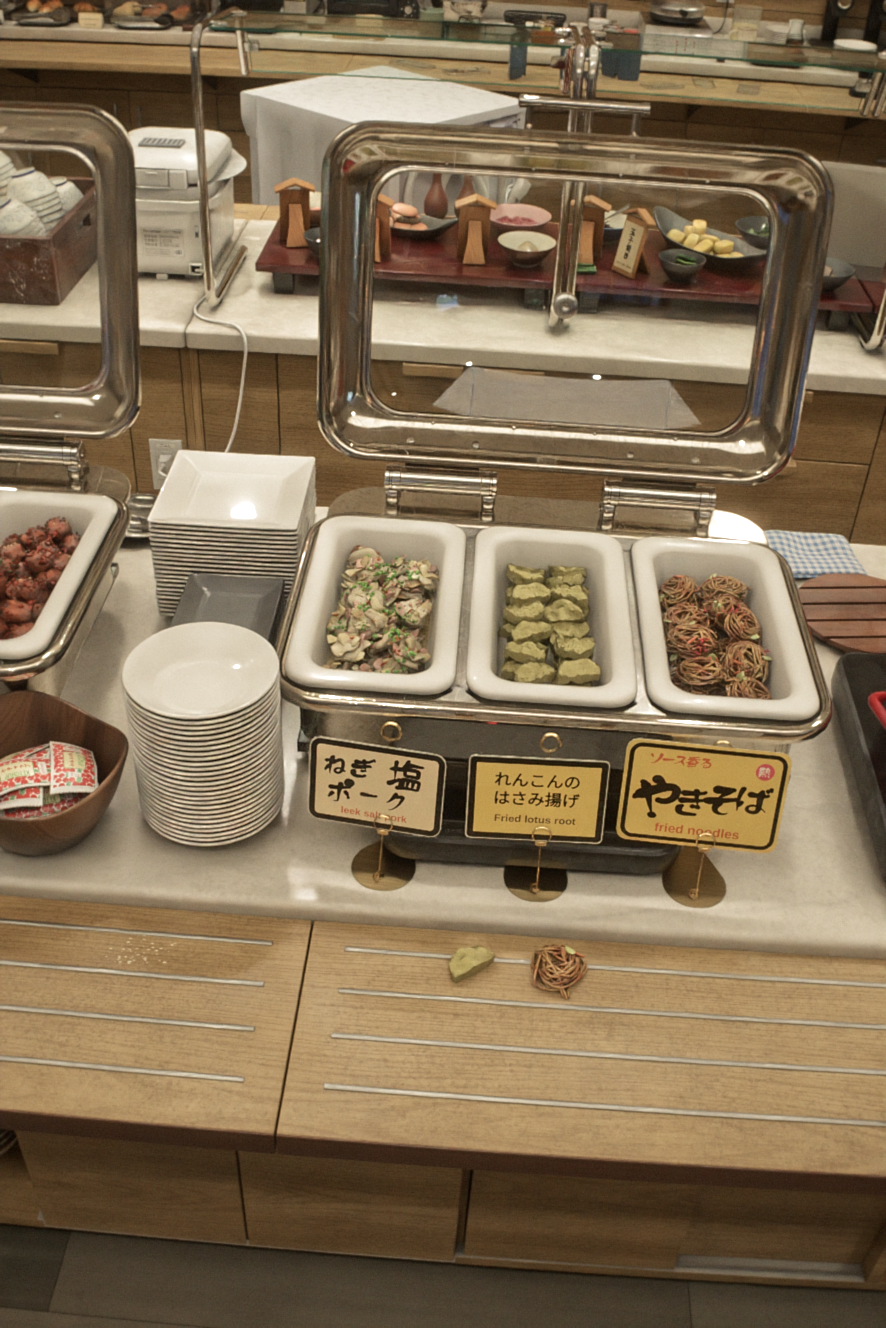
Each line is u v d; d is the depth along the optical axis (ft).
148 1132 3.465
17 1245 5.850
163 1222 5.495
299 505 5.030
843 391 8.051
